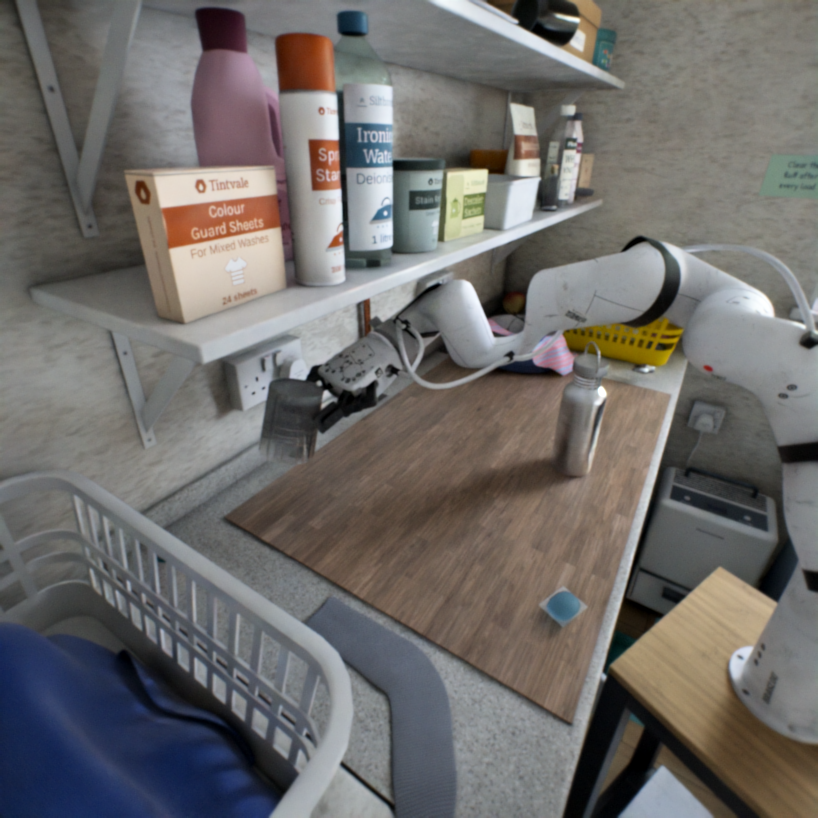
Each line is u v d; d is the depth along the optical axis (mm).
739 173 1272
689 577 1497
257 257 476
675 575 1521
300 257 521
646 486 850
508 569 677
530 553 704
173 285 406
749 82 1194
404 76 967
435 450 934
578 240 1557
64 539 627
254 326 420
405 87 979
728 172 1283
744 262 1340
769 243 1294
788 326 467
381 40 708
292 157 475
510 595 639
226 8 493
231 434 825
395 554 699
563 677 542
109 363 617
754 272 1337
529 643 578
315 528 743
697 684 677
